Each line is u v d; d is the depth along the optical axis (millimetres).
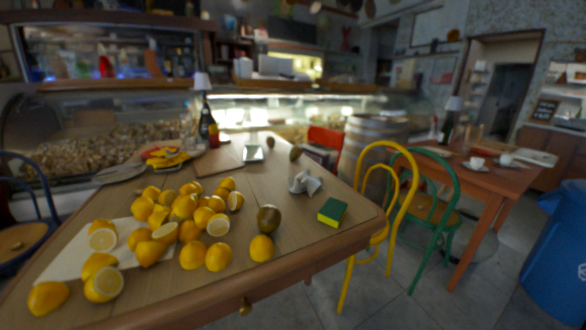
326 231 507
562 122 1905
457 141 4550
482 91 4885
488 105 5296
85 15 2064
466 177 867
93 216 527
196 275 375
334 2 4129
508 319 861
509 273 1120
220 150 1106
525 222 1599
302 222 540
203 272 382
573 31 1644
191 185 624
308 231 506
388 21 3993
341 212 539
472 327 851
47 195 892
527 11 2015
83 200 1224
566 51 1755
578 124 1765
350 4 2689
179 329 377
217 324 887
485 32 2486
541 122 1936
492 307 931
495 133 5815
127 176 766
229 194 597
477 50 2915
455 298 998
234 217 554
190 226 458
